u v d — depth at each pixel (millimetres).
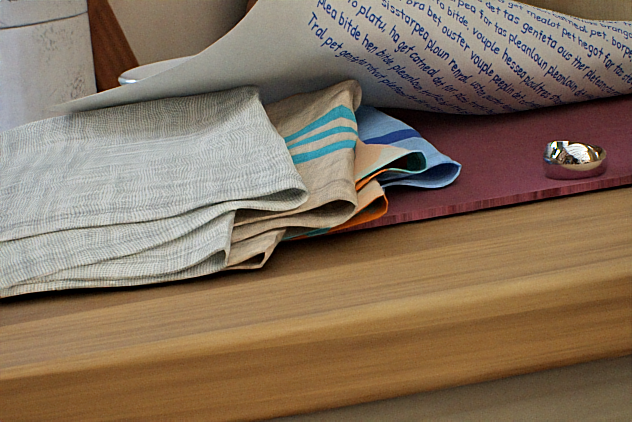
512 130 612
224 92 594
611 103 646
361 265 454
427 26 580
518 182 518
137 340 407
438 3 587
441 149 592
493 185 519
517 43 604
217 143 531
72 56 947
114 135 582
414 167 514
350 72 587
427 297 414
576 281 417
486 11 602
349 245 479
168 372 403
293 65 570
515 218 487
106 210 481
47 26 933
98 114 593
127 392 402
